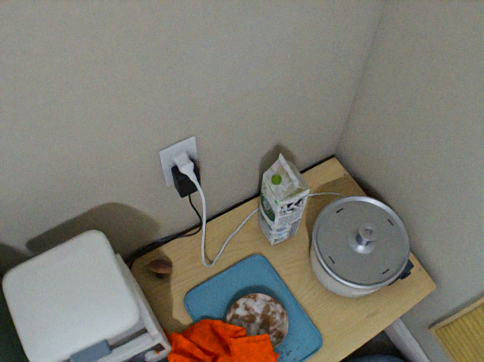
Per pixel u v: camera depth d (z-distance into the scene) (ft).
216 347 2.572
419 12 2.112
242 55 2.072
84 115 1.805
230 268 3.007
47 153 1.846
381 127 2.937
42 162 1.869
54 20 1.353
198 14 1.713
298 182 2.539
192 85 2.050
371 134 3.085
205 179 2.834
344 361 4.018
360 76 2.876
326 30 2.262
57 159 1.915
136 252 3.117
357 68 2.768
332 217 2.917
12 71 1.406
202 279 2.993
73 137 1.868
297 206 2.701
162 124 2.157
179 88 2.017
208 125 2.382
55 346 1.666
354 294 2.820
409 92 2.511
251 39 2.012
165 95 2.001
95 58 1.600
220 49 1.955
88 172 2.119
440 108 2.324
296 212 2.779
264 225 3.019
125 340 2.188
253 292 2.939
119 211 2.563
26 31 1.315
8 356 1.742
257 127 2.679
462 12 1.835
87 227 2.500
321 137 3.301
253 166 3.061
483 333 2.611
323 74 2.604
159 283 2.966
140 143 2.177
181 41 1.785
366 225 2.715
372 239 2.657
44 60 1.461
